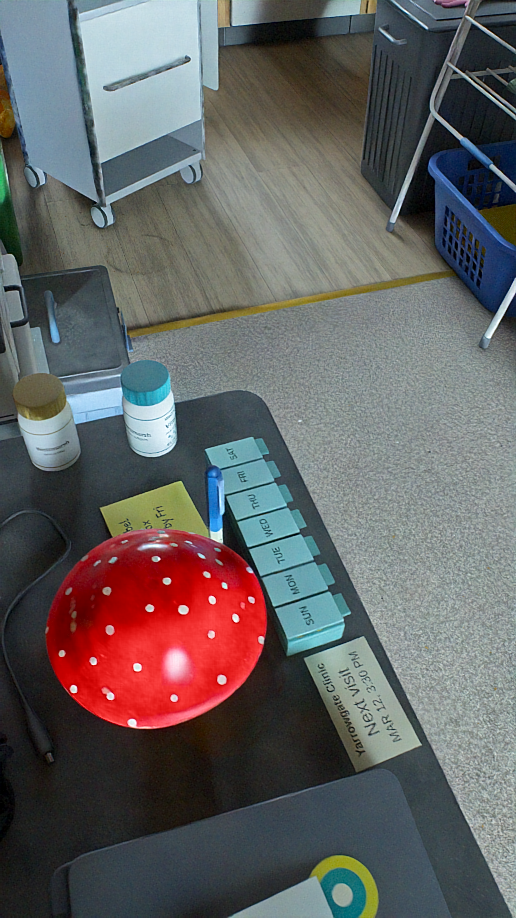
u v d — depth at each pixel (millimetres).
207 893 424
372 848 442
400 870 434
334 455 1656
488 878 453
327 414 1741
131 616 401
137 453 673
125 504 633
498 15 1962
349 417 1736
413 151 2162
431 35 1910
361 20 3334
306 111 2812
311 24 3279
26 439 631
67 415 626
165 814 473
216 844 441
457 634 1370
